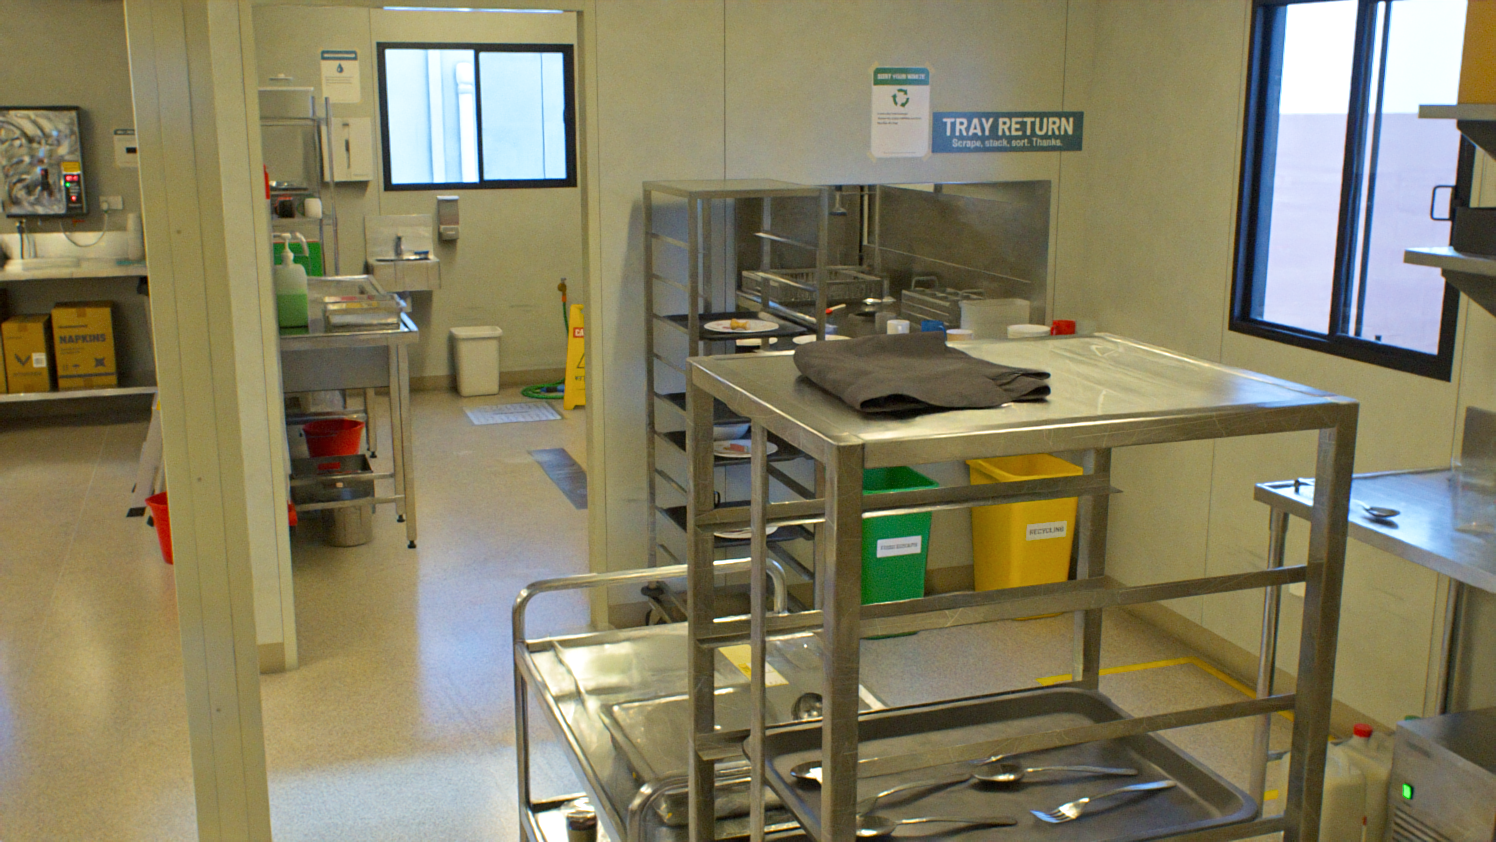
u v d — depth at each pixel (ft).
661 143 15.845
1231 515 15.479
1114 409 4.331
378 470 24.049
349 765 13.500
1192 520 16.126
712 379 4.891
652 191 15.923
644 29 15.532
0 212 27.163
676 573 9.156
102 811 12.636
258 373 14.986
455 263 30.050
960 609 4.236
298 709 14.726
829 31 16.195
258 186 14.606
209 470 9.844
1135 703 14.869
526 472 23.921
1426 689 13.059
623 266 15.991
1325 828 12.342
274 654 15.628
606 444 16.345
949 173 17.013
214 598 10.029
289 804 12.760
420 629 16.922
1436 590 12.865
